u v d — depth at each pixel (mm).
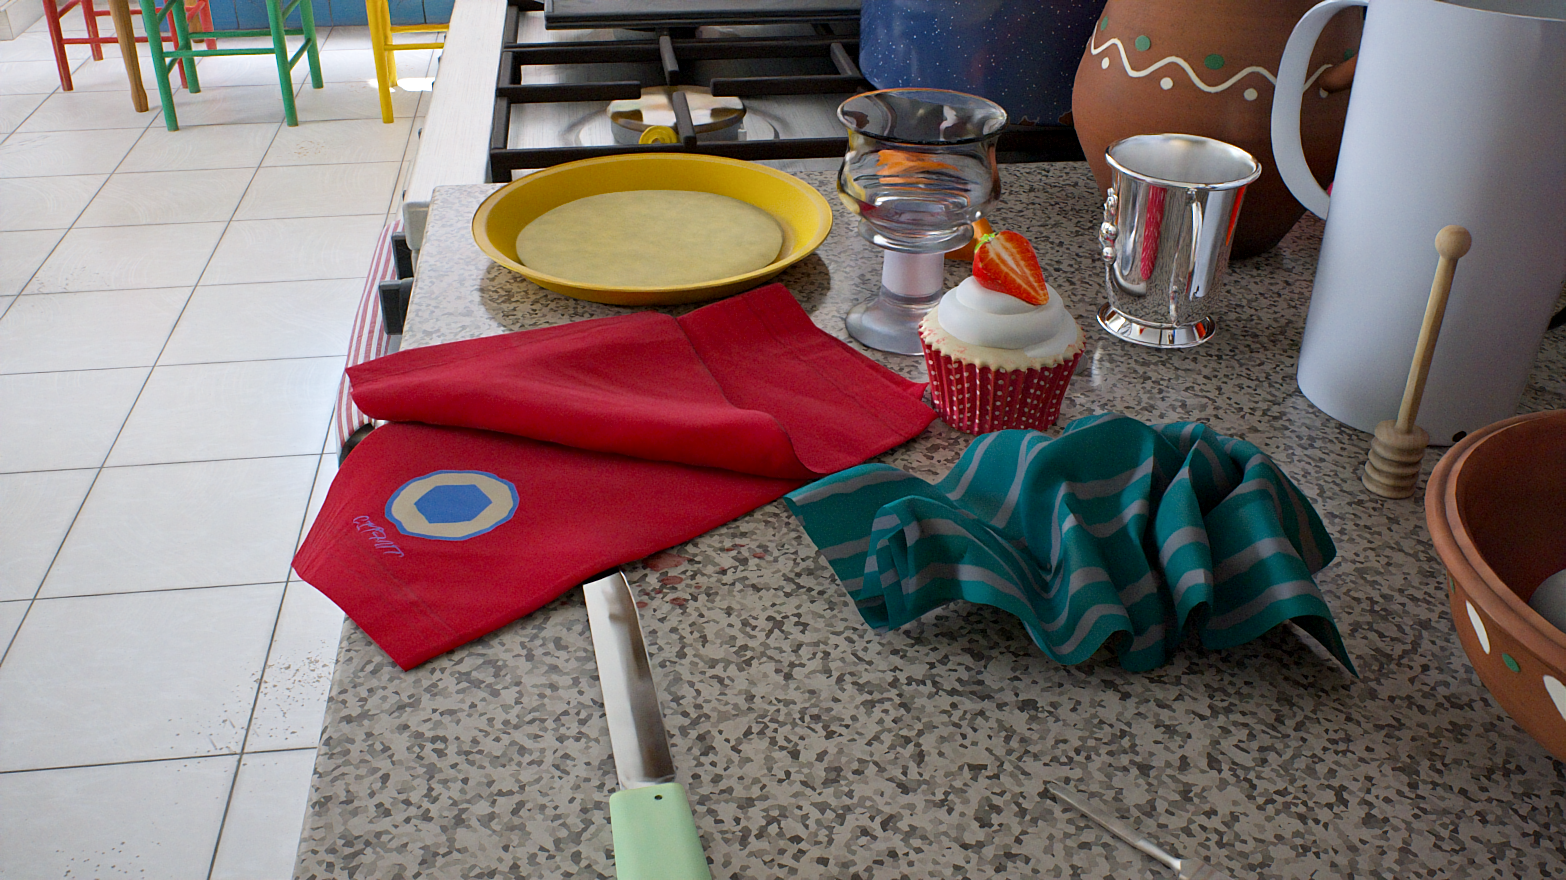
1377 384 570
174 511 2123
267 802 1613
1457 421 567
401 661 448
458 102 1005
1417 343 517
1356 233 556
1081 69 729
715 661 453
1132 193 619
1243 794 405
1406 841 390
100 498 2151
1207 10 658
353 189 3288
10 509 2121
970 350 556
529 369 597
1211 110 666
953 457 563
